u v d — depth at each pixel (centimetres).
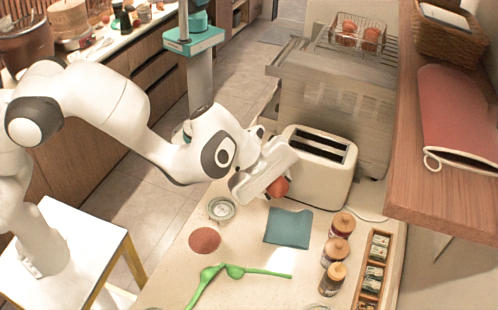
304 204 112.9
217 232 102.6
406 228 98.7
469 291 43.4
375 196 116.2
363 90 100.2
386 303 85.1
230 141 77.4
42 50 158.8
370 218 109.0
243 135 82.8
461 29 62.6
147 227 205.8
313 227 106.1
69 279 90.5
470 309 40.5
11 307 151.7
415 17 68.2
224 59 366.0
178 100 304.2
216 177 75.2
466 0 83.8
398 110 46.7
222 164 74.8
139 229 204.2
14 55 148.7
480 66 62.3
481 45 55.0
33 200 165.3
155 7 246.8
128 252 109.5
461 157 39.7
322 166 99.9
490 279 38.3
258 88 325.4
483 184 36.2
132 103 60.6
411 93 50.4
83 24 188.1
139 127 63.6
